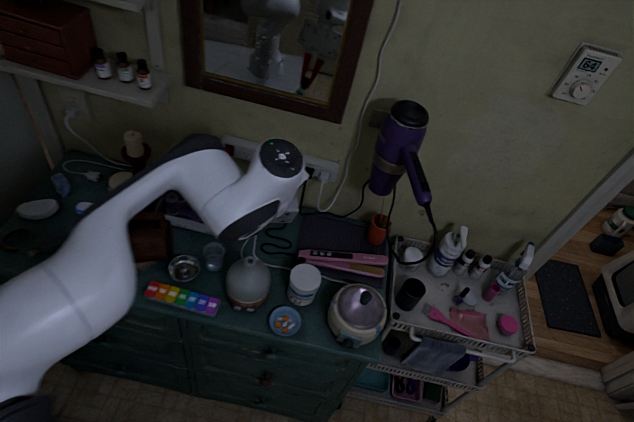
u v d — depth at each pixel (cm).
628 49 87.3
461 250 126.1
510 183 118.6
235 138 121.0
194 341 122.7
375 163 100.3
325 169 121.1
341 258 119.8
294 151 64.9
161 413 165.7
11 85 118.6
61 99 118.6
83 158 132.8
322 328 111.9
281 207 74.0
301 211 135.6
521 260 125.5
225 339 118.4
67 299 46.8
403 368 148.7
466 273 140.5
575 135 104.0
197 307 106.4
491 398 194.3
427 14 88.4
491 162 114.3
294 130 116.8
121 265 51.6
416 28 90.9
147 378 156.6
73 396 163.8
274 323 109.5
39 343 45.1
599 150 106.1
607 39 86.5
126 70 99.5
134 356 141.7
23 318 44.4
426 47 93.7
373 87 103.2
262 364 127.6
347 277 122.4
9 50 96.8
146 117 121.6
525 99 99.1
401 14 89.3
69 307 46.8
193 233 122.9
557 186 116.7
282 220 88.0
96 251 50.8
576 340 222.9
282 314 111.5
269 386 141.3
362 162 121.6
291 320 110.3
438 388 175.3
